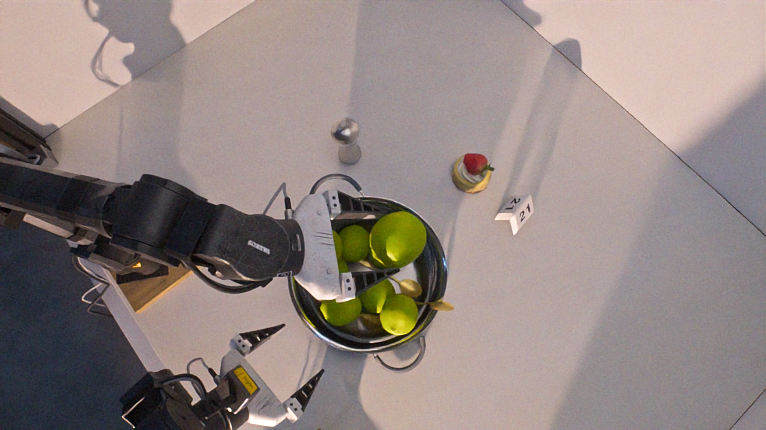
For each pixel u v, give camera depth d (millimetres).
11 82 906
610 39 954
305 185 1002
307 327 849
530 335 896
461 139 1028
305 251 523
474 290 925
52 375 1642
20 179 495
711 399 852
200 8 1071
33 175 492
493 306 914
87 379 1636
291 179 1007
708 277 923
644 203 974
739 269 927
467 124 1040
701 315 900
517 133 1030
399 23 1129
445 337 898
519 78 1074
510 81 1072
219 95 1076
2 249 1793
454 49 1102
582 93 1059
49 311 1714
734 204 963
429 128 1038
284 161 1020
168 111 1065
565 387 865
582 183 991
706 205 970
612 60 985
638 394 858
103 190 451
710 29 773
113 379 1635
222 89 1081
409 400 864
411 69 1087
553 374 873
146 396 584
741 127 840
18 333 1691
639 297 914
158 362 896
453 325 905
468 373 876
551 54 1093
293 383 877
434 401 862
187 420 546
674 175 992
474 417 852
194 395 873
